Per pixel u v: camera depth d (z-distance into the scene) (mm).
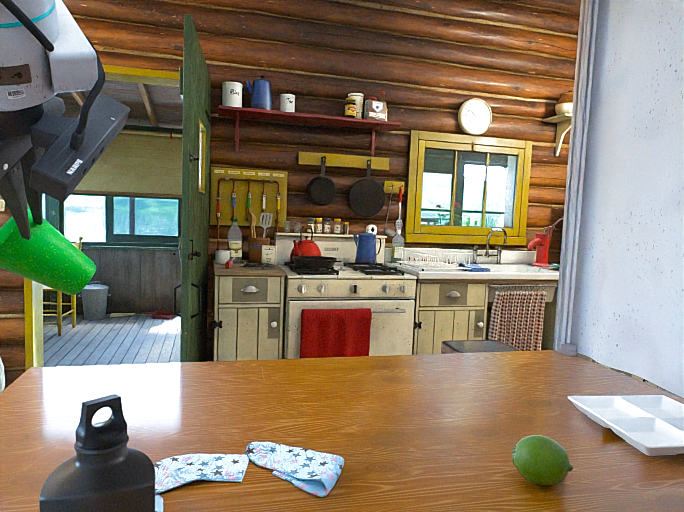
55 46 386
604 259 1228
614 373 1145
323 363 1132
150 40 2962
